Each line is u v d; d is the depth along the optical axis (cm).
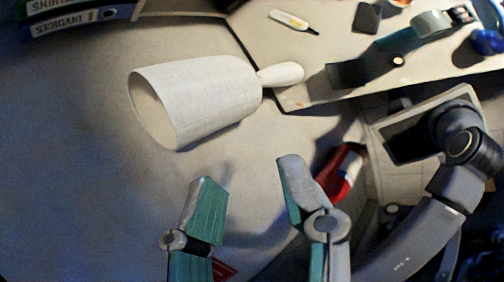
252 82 26.6
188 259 5.5
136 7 24.8
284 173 7.6
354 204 131.0
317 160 75.5
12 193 11.7
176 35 42.0
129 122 32.7
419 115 26.2
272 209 53.7
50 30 14.4
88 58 26.7
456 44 16.3
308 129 74.6
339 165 62.5
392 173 127.6
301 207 5.7
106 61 29.7
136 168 32.0
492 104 43.8
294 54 45.1
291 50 44.8
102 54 28.9
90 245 20.1
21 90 15.8
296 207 5.8
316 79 45.9
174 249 5.5
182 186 37.6
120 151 30.6
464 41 14.2
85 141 26.1
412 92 85.0
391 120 31.2
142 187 31.9
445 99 20.8
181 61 22.2
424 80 27.3
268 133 58.3
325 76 43.7
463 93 17.2
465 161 11.7
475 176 10.5
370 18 26.1
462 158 12.2
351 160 64.8
